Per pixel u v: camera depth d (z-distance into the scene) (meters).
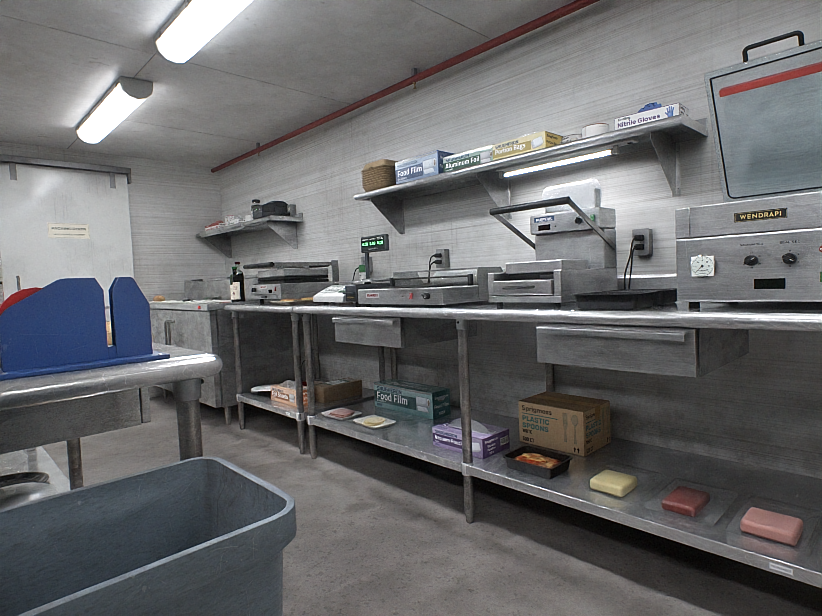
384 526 2.089
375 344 2.434
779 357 1.877
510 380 2.761
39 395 0.764
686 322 1.395
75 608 0.423
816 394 1.806
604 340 1.605
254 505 0.663
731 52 1.922
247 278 4.035
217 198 5.224
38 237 4.148
